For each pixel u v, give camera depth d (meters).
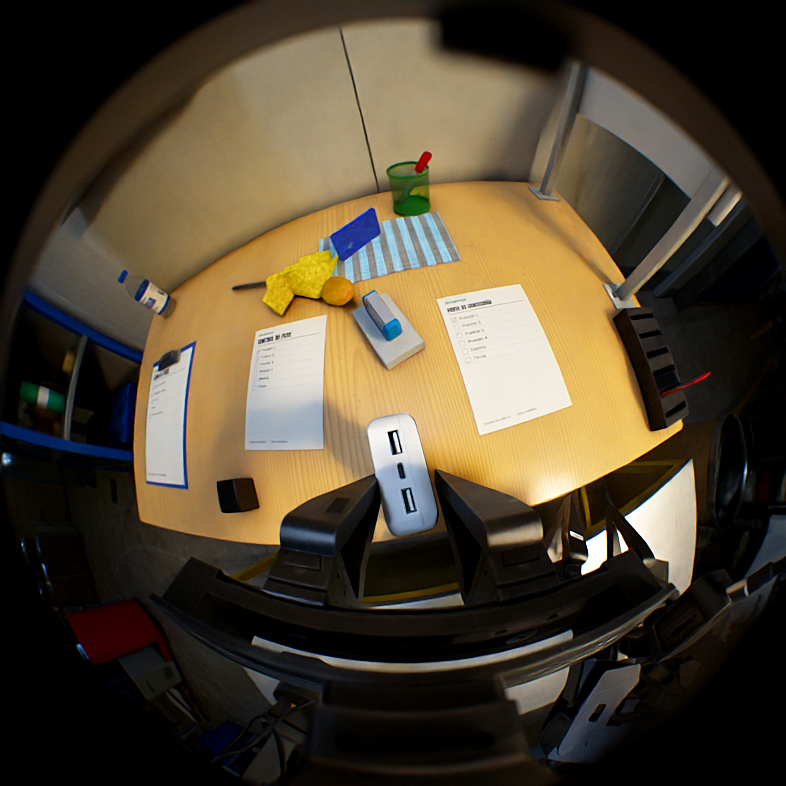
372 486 0.107
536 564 0.052
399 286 0.363
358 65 0.138
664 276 0.898
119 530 1.028
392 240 0.391
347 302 0.365
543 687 0.174
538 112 0.229
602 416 0.281
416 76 0.175
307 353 0.348
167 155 0.139
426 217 0.402
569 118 0.187
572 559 0.111
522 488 0.273
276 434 0.321
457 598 0.268
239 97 0.120
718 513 0.234
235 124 0.173
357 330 0.350
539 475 0.274
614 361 0.299
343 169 0.371
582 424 0.283
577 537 0.125
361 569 0.083
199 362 0.378
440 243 0.378
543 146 0.320
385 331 0.280
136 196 0.163
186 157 0.176
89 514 1.113
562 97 0.168
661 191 0.341
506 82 0.171
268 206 0.399
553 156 0.298
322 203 0.445
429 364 0.326
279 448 0.315
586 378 0.298
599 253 0.355
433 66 0.152
